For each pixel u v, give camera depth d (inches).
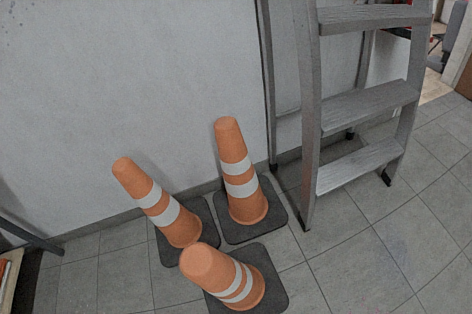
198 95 22.08
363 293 18.89
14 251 26.00
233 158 19.90
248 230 28.22
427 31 12.00
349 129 33.02
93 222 32.97
